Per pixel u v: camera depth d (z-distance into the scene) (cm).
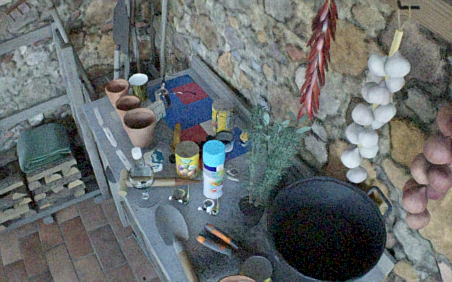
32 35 159.7
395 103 79.1
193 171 118.1
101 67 200.6
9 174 181.2
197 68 160.4
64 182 189.8
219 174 107.2
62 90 196.4
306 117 102.4
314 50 80.9
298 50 103.4
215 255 100.4
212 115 132.8
